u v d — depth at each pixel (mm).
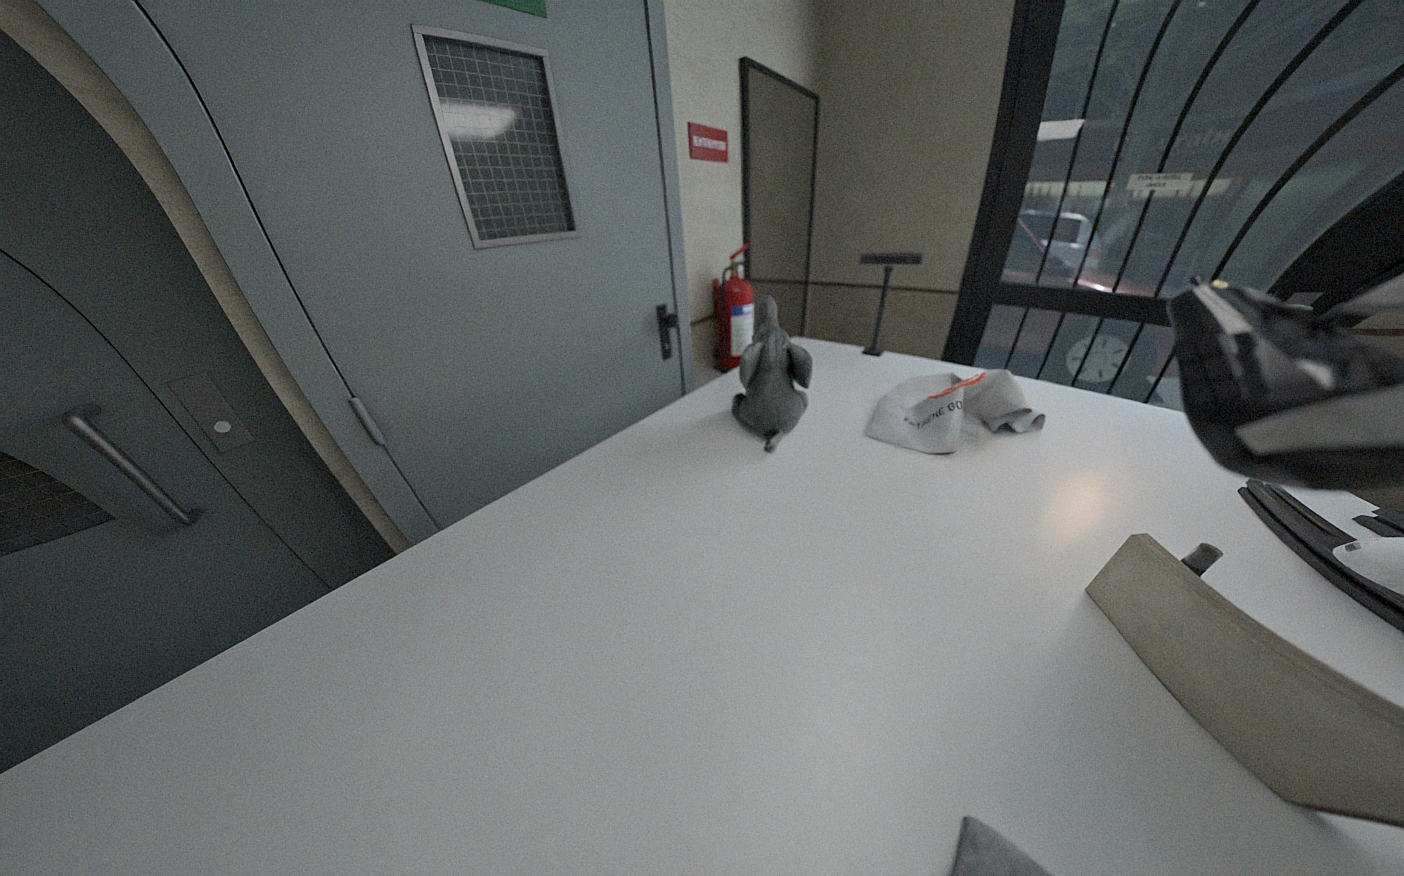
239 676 323
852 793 231
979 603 351
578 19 653
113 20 295
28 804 242
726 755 265
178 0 316
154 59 313
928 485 527
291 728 281
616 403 1076
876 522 474
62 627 441
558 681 328
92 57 293
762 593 398
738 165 1196
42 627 430
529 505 573
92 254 379
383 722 292
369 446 620
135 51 305
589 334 930
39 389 380
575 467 661
